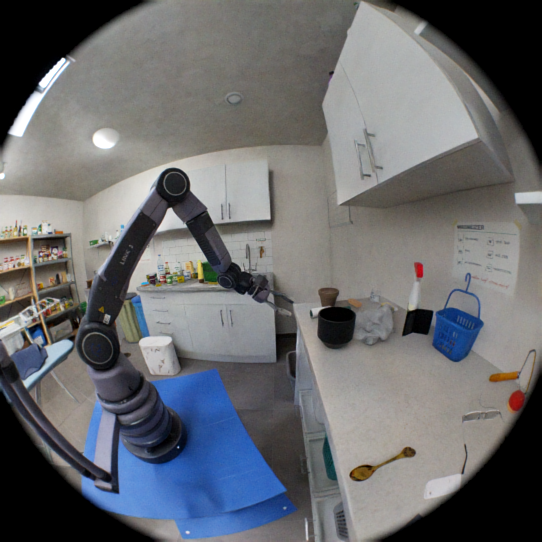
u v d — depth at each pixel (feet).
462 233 1.118
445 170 0.768
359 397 0.970
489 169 0.374
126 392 0.666
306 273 6.762
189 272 5.916
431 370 0.933
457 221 1.171
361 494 0.229
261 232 6.548
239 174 5.320
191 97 2.747
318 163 6.057
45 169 1.860
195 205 1.178
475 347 0.801
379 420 0.703
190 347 5.364
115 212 6.573
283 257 6.695
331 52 1.438
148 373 4.436
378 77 0.766
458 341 0.850
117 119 2.384
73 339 4.872
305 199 6.321
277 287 6.884
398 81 0.581
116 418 0.525
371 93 1.013
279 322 7.116
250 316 5.085
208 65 1.803
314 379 1.334
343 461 0.490
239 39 1.204
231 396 3.981
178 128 3.969
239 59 1.778
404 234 2.320
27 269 2.541
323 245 6.572
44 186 2.575
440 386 0.713
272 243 6.626
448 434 0.287
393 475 0.262
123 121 2.598
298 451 2.213
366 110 1.248
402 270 2.445
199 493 0.410
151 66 1.267
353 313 1.716
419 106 0.557
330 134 2.494
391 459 0.359
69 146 2.007
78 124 1.536
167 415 0.922
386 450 0.455
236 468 0.704
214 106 3.333
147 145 4.327
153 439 0.658
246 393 4.119
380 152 1.310
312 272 6.749
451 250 1.336
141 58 0.914
